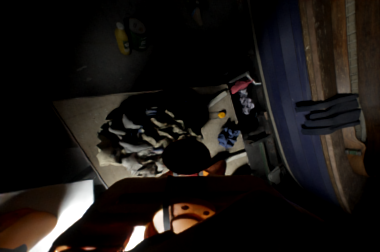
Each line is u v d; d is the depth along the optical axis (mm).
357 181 951
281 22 666
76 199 379
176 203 86
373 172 998
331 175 823
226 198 105
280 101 880
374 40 1272
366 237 4421
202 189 117
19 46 694
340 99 645
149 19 1026
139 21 819
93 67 860
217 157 504
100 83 884
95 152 304
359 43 1351
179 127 305
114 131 256
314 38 570
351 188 904
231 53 1325
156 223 88
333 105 659
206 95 462
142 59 1014
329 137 707
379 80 1345
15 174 709
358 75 1450
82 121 289
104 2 873
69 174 815
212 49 1363
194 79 1267
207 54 1332
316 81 629
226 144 462
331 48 628
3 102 676
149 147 272
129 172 344
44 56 743
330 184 898
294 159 1060
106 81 901
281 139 1100
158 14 1060
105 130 277
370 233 1413
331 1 587
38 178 754
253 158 1830
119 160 288
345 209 969
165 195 95
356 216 1029
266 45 810
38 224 316
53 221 348
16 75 694
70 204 372
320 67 602
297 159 1022
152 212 88
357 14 1277
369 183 1138
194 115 390
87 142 295
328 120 636
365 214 1151
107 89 906
